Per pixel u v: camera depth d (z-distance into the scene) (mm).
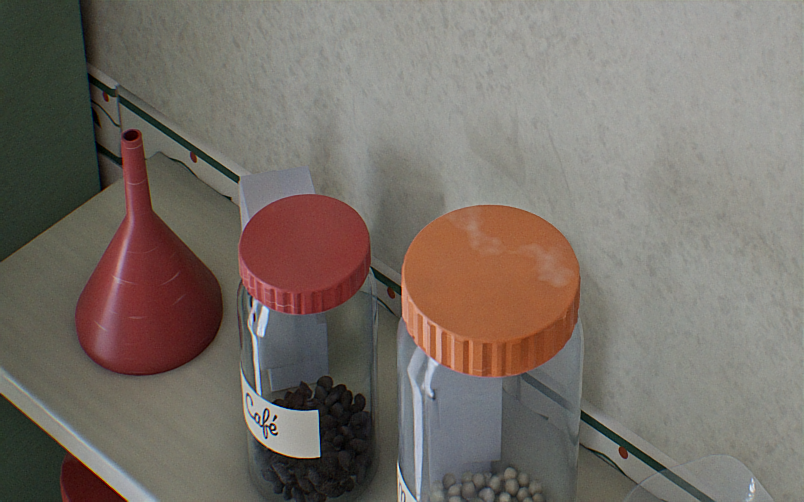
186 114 1268
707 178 957
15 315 1164
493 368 879
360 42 1108
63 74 1286
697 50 927
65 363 1134
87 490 1241
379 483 1073
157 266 1127
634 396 1064
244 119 1223
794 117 901
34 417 1120
